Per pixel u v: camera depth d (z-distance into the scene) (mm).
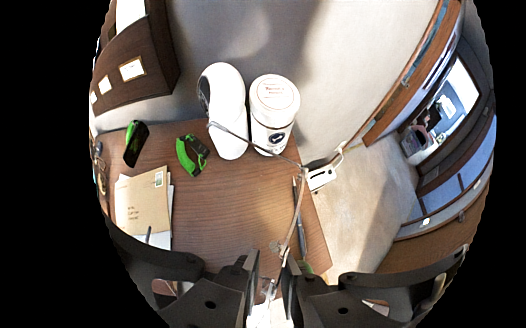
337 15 212
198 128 232
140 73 85
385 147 1709
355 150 1465
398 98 1059
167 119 216
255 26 184
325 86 361
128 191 75
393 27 262
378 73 409
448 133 2818
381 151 1619
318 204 974
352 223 924
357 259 725
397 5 207
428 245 357
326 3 189
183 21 121
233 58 208
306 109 409
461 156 554
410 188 1347
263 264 140
